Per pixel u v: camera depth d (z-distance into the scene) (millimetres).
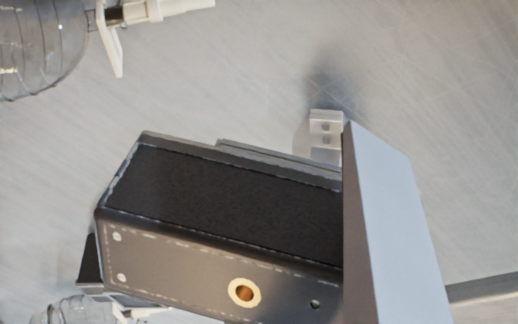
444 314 128
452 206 309
